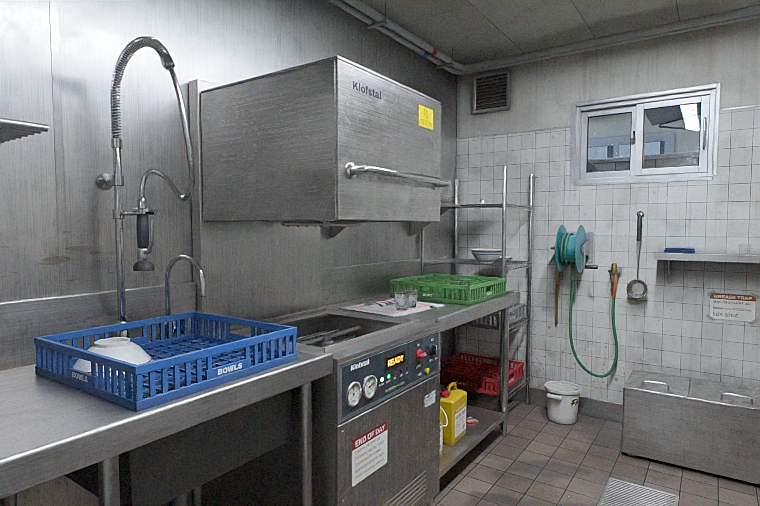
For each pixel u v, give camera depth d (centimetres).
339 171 144.6
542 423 310.7
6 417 101.9
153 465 113.0
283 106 155.8
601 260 315.1
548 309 335.9
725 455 239.8
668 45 288.7
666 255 274.8
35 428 96.3
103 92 157.5
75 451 87.8
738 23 269.5
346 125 146.6
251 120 164.6
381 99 161.2
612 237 310.7
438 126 194.4
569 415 308.0
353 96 148.9
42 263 144.9
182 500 141.1
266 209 162.5
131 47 144.5
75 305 150.0
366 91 154.2
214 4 190.6
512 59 319.8
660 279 296.6
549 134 329.9
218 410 113.0
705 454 244.5
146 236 146.2
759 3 259.5
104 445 91.9
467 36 304.5
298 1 228.0
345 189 147.2
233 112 169.7
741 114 270.4
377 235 287.6
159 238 175.1
